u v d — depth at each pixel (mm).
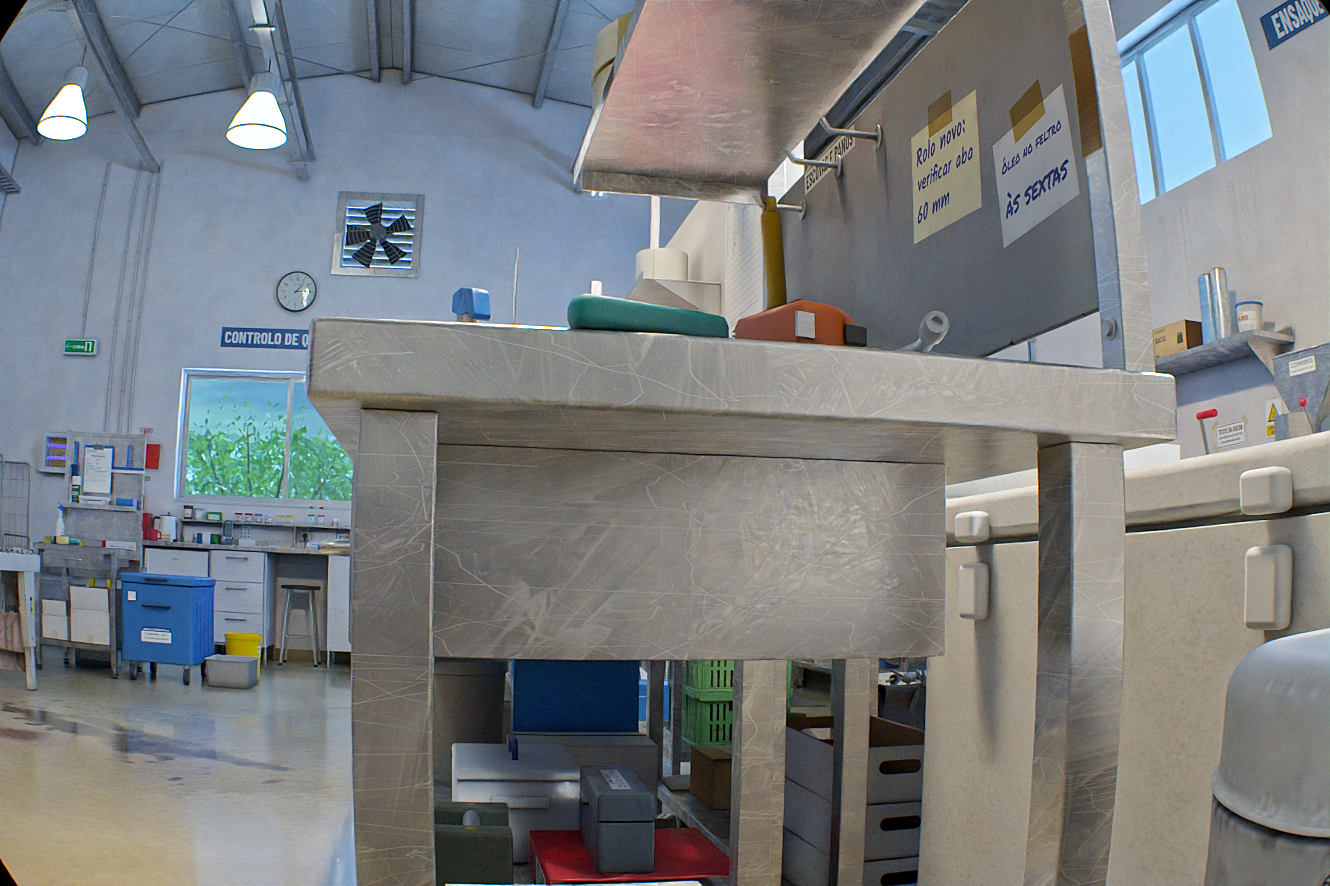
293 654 8425
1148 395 596
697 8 923
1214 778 470
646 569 686
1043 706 618
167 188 8584
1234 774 425
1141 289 621
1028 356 5837
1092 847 586
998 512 1275
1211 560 874
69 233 8341
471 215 9130
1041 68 722
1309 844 330
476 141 9208
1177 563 925
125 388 8345
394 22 8275
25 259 8218
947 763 1360
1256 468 819
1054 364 585
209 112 8728
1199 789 850
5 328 8120
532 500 676
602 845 1497
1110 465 613
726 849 2039
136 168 8534
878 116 1030
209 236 8630
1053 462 626
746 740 1250
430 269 9008
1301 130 3559
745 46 995
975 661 1309
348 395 504
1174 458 1683
